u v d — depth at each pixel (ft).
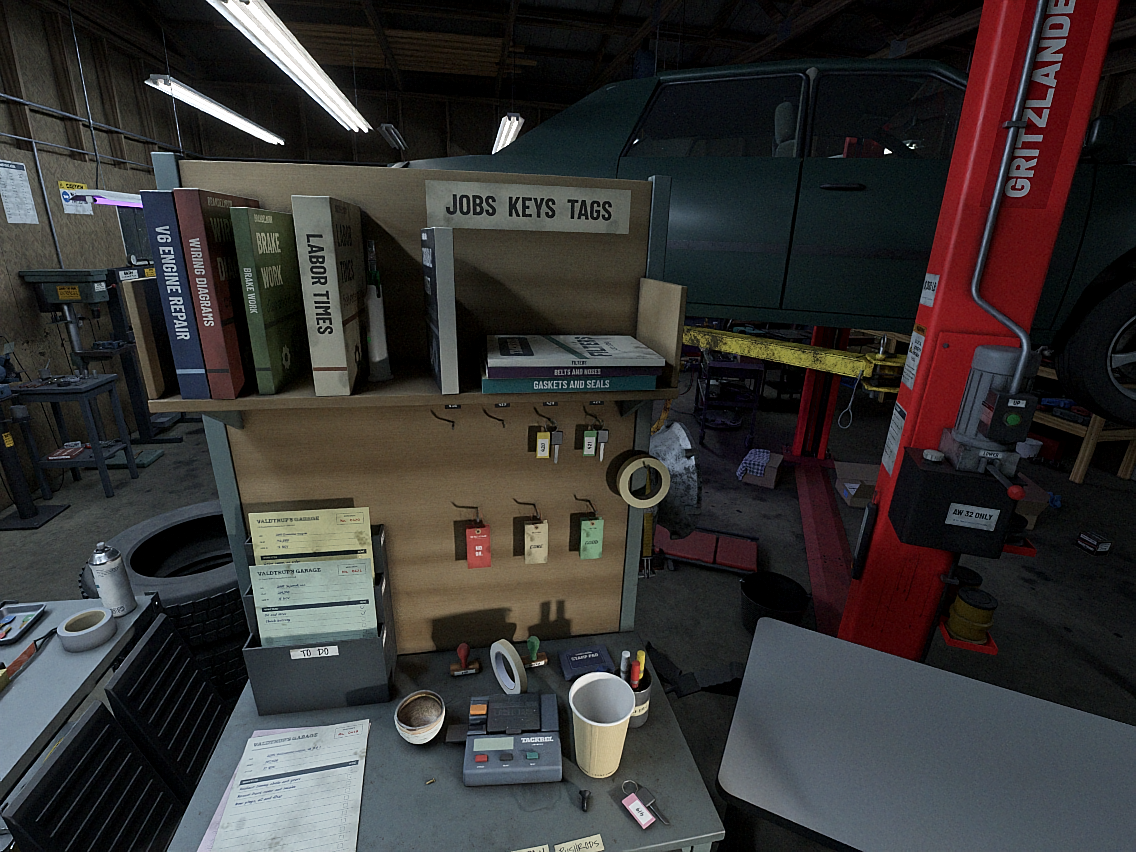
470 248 2.996
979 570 10.433
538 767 2.881
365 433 3.236
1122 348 7.039
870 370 6.215
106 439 13.818
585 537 3.648
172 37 18.199
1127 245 6.395
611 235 3.120
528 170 8.804
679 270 8.368
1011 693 4.192
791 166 7.523
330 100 10.378
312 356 2.382
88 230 14.345
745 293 8.191
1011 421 4.545
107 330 15.101
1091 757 3.622
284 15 18.144
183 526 6.451
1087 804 3.291
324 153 22.145
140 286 2.215
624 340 3.132
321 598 3.217
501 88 23.079
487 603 3.820
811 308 7.977
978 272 4.963
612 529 3.810
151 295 2.295
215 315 2.239
